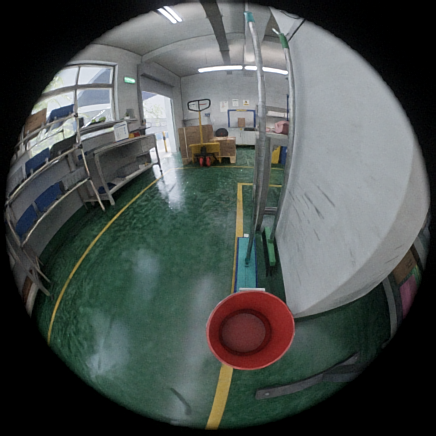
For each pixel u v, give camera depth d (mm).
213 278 666
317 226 283
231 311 433
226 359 216
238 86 3298
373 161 87
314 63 101
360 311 282
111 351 239
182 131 2171
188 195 1445
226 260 758
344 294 195
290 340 216
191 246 859
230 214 1121
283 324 300
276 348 236
